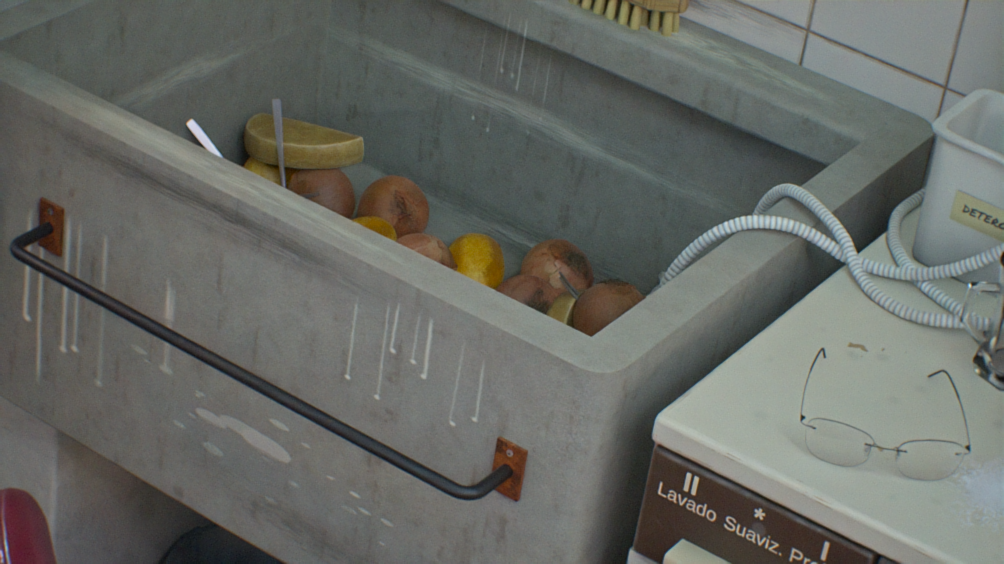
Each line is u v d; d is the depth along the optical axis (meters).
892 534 1.677
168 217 1.982
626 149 2.401
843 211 2.076
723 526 1.764
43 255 2.096
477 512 1.903
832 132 2.202
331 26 2.565
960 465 1.757
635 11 2.300
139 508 2.469
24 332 2.153
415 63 2.517
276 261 1.927
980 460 1.768
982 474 1.750
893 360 1.873
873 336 1.900
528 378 1.817
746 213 2.346
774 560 1.748
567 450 1.823
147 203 1.990
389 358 1.894
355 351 1.913
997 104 2.026
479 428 1.867
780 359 1.850
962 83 2.204
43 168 2.052
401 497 1.947
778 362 1.846
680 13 2.357
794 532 1.727
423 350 1.870
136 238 2.015
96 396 2.126
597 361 1.793
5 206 2.101
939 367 1.874
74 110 2.011
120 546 2.466
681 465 1.765
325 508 2.005
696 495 1.768
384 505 1.962
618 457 1.856
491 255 2.385
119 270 2.043
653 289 2.396
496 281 2.376
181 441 2.081
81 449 2.330
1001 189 1.933
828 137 2.206
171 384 2.060
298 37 2.527
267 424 2.007
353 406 1.939
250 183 1.947
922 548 1.666
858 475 1.729
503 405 1.843
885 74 2.249
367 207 2.438
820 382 1.830
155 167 1.968
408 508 1.947
